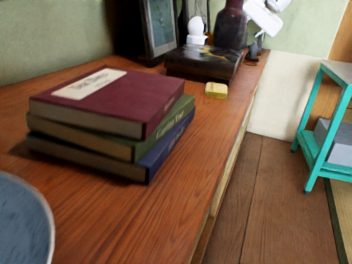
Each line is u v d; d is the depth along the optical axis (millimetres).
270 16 1228
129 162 358
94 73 502
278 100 1610
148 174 360
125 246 279
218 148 476
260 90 1624
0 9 586
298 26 1420
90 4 846
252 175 1321
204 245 851
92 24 879
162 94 438
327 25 1372
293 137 1667
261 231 1008
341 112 1041
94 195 341
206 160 438
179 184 376
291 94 1570
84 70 812
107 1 921
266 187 1248
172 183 377
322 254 941
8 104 551
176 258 273
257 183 1268
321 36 1401
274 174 1348
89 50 898
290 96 1577
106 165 377
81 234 287
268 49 1508
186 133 515
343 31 1358
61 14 747
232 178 1283
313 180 1193
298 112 1597
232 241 954
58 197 332
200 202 348
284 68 1528
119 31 1035
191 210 334
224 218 1048
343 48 1386
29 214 255
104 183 363
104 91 424
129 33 1106
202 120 576
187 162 427
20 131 462
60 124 381
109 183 364
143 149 368
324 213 1130
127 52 1074
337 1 1319
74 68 820
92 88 430
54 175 368
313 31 1405
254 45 1145
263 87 1611
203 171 410
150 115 361
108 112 356
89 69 826
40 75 735
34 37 685
